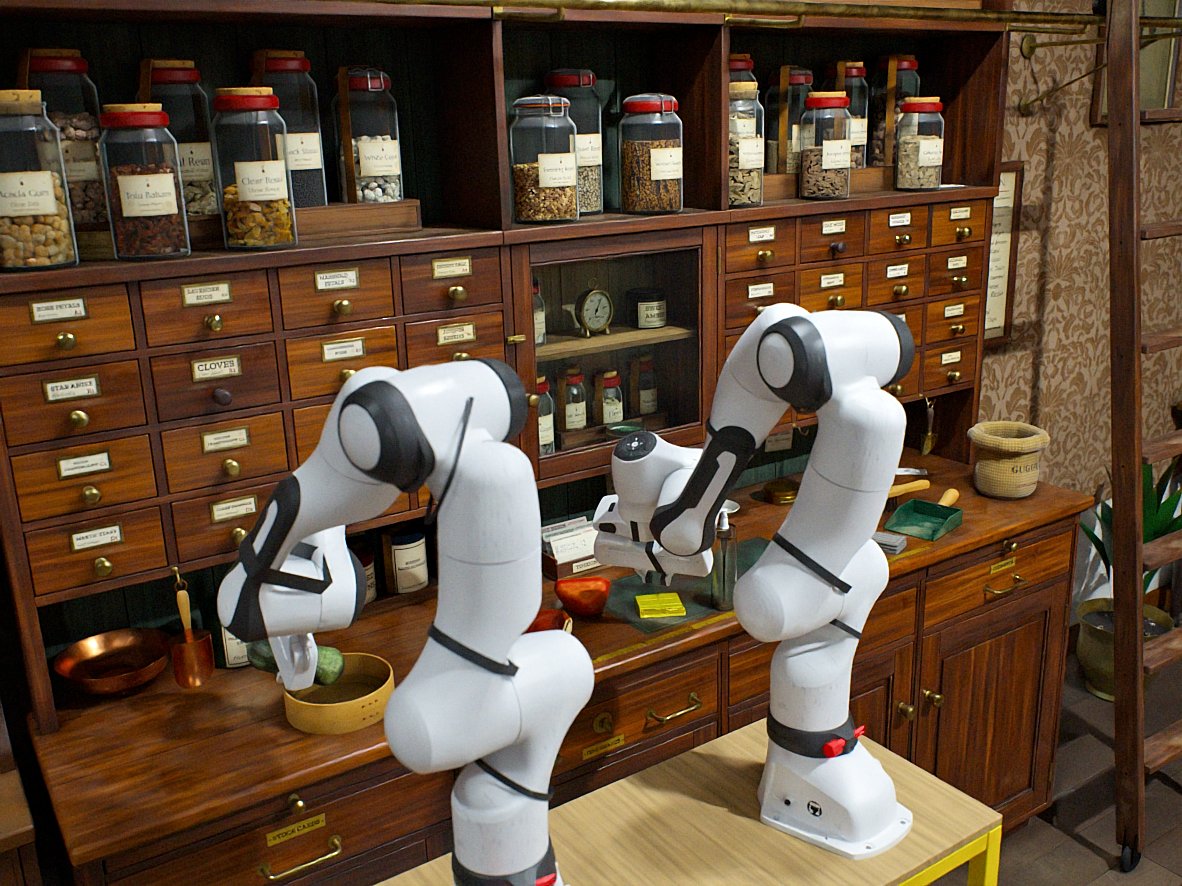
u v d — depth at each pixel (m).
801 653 1.535
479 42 1.823
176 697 1.741
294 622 1.399
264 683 1.777
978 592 2.382
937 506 2.397
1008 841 2.756
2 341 1.498
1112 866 2.657
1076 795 2.931
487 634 1.163
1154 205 3.384
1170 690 3.437
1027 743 2.636
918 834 1.529
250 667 1.830
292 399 1.743
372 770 1.624
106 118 1.531
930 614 2.303
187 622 1.685
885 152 2.538
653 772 1.688
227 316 1.658
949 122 2.619
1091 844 2.737
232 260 1.631
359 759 1.579
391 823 1.665
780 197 2.351
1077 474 3.473
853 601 1.502
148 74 1.643
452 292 1.836
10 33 1.610
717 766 1.699
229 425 1.696
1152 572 3.252
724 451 1.550
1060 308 3.227
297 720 1.637
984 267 2.616
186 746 1.603
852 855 1.480
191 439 1.668
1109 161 2.356
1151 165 3.328
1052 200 3.098
